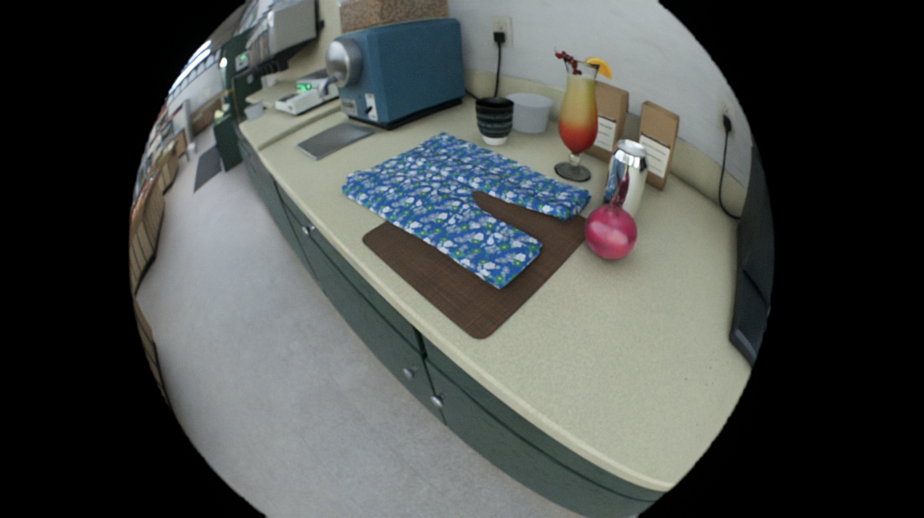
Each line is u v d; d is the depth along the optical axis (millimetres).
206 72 5839
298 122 910
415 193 523
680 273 364
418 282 394
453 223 455
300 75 1796
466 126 746
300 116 967
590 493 363
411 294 383
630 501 263
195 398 978
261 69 1583
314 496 760
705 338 277
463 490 839
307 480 821
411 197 503
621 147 388
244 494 559
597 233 367
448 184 545
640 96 543
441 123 772
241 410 1024
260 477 751
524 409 276
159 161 2879
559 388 280
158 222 2266
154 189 2172
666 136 437
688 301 327
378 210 501
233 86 2441
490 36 749
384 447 984
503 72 810
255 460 825
